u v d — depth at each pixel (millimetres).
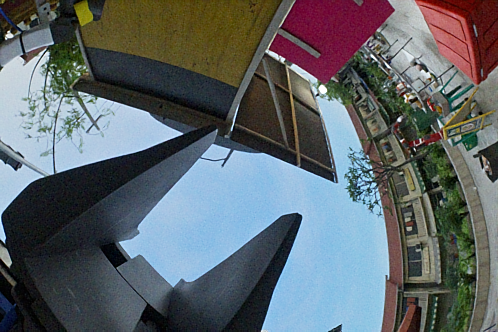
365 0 212
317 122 1446
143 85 622
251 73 528
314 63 455
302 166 1014
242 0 303
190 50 467
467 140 848
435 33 302
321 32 350
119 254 73
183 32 401
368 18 256
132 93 657
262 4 309
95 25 301
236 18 357
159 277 83
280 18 332
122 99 639
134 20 333
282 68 1728
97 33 336
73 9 99
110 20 306
